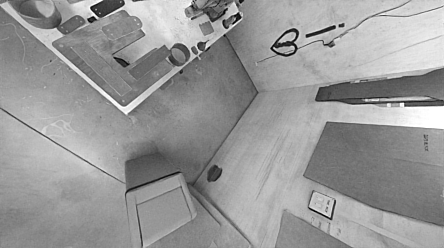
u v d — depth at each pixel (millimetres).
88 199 1116
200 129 1765
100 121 1163
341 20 1180
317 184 962
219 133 1954
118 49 526
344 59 1373
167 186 844
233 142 1871
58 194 1010
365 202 754
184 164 1637
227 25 1005
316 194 889
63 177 1027
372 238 654
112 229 1214
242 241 957
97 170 1153
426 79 988
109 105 1200
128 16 543
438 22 878
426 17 896
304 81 1810
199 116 1755
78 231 1076
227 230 1058
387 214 679
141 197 755
